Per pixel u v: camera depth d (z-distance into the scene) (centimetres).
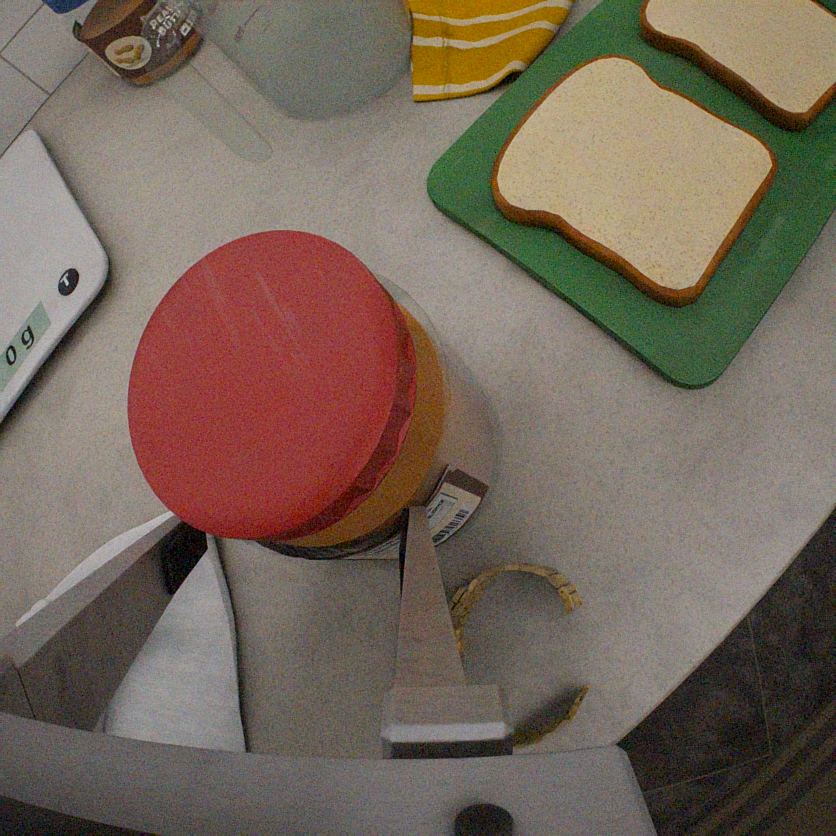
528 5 31.8
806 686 97.0
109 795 6.0
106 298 37.0
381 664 28.3
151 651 31.3
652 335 26.7
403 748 7.8
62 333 35.6
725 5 27.0
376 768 6.9
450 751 7.8
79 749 6.7
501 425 28.8
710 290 26.3
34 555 35.3
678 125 26.6
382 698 28.0
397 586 28.8
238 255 17.9
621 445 27.2
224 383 17.3
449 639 11.0
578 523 27.2
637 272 26.0
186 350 17.9
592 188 27.2
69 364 37.0
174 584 16.6
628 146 27.1
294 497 16.1
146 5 33.2
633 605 25.9
